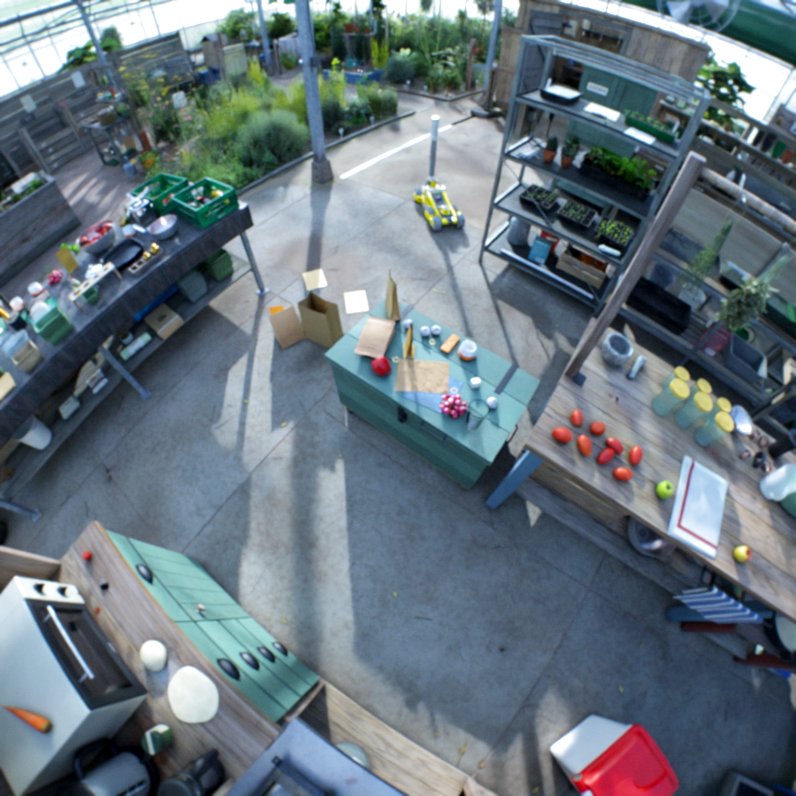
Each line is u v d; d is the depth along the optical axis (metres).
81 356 1.658
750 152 2.418
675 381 1.192
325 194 3.577
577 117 1.680
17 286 2.984
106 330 1.734
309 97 2.886
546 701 1.438
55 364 1.526
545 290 2.877
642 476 1.159
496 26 4.091
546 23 3.498
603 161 1.966
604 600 1.697
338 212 3.383
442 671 1.536
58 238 3.372
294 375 2.387
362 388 1.832
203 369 2.399
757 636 1.154
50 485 1.888
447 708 1.437
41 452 1.753
